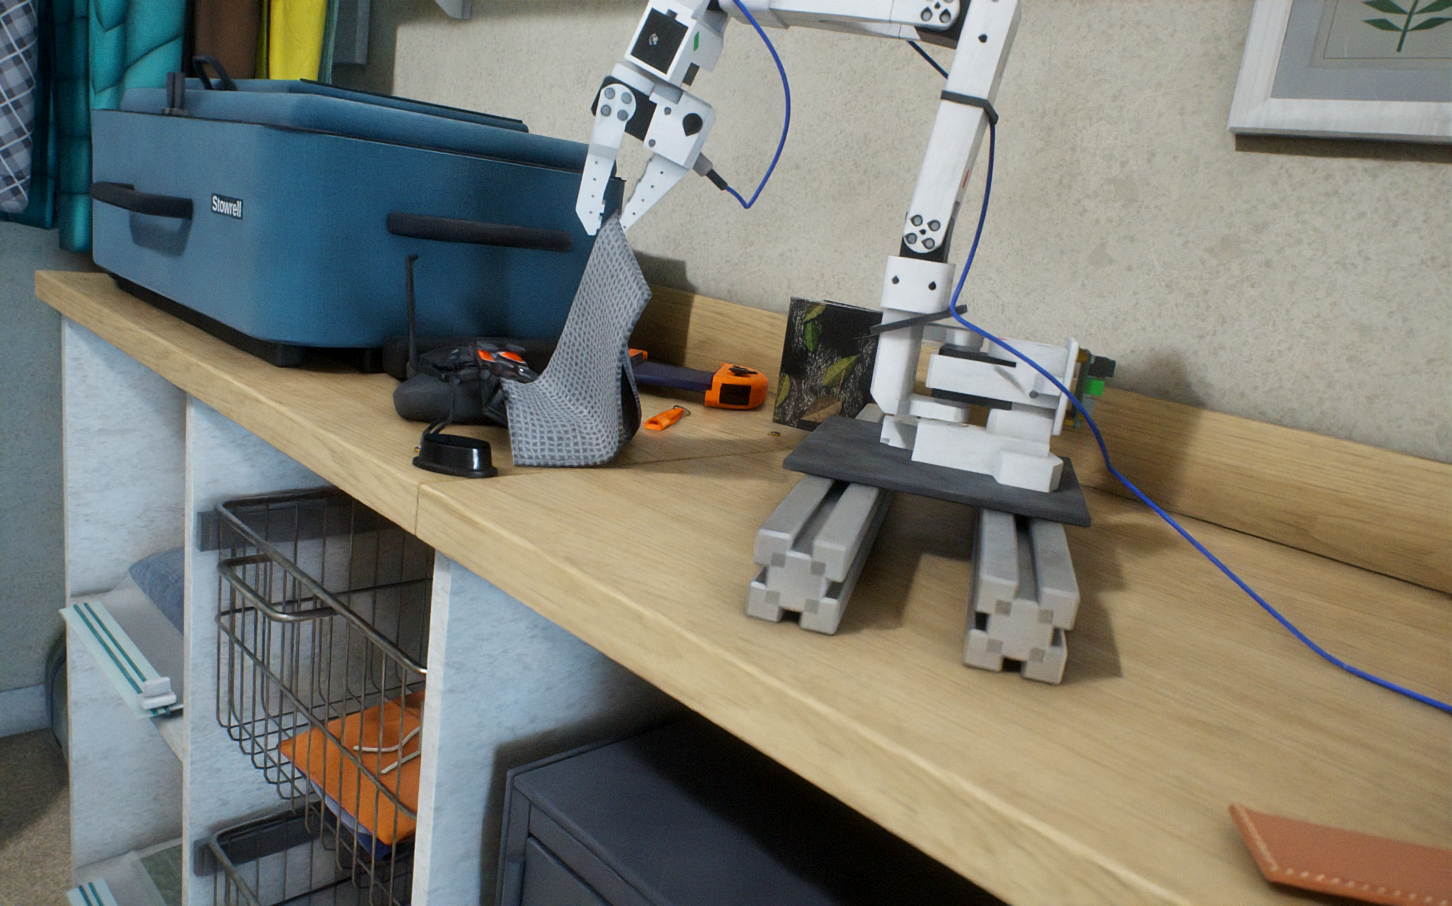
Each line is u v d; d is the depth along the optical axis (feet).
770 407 3.129
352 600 3.452
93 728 4.345
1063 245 2.694
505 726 2.167
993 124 1.918
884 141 3.068
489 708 2.124
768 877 1.839
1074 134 2.650
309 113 2.563
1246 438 2.355
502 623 2.090
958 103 1.770
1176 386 2.514
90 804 4.418
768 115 3.382
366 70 5.295
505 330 3.024
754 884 1.814
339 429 2.159
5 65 3.839
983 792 1.075
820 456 1.841
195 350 2.763
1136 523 2.328
